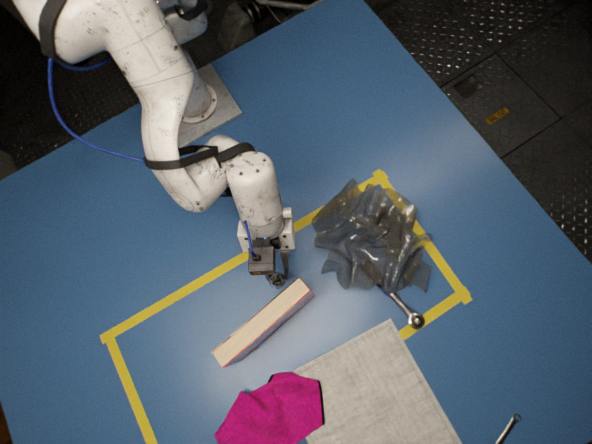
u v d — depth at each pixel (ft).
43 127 6.380
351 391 2.622
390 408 2.573
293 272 2.892
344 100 3.268
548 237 2.802
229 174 1.819
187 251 3.009
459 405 2.545
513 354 2.603
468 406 2.539
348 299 2.801
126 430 2.678
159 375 2.764
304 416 2.577
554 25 6.089
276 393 2.639
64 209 3.206
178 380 2.743
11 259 3.119
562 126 5.598
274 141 3.214
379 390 2.610
